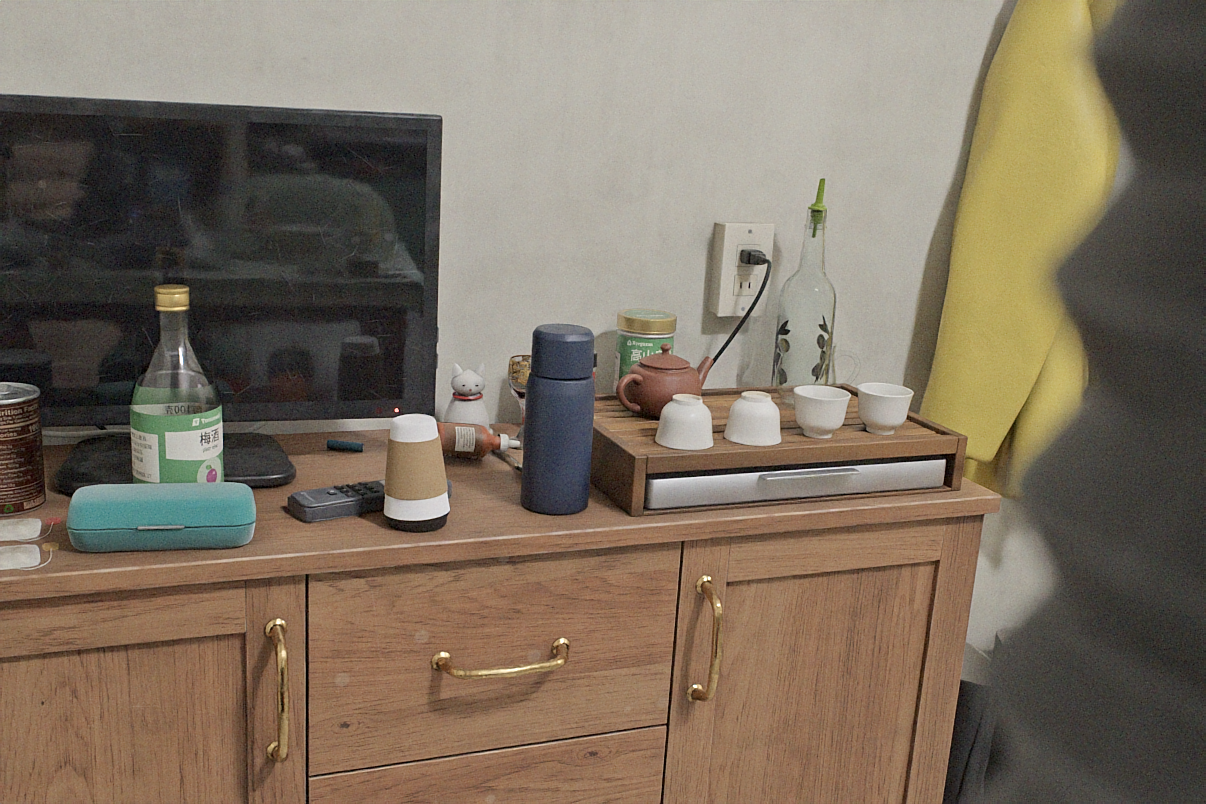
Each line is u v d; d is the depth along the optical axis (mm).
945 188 1852
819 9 1701
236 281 1354
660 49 1634
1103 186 1721
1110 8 63
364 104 1515
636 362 1623
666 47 1636
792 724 1493
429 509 1256
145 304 1332
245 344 1375
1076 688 66
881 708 1538
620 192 1666
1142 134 61
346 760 1280
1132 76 59
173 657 1193
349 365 1416
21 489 1240
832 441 1449
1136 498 61
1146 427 62
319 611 1227
